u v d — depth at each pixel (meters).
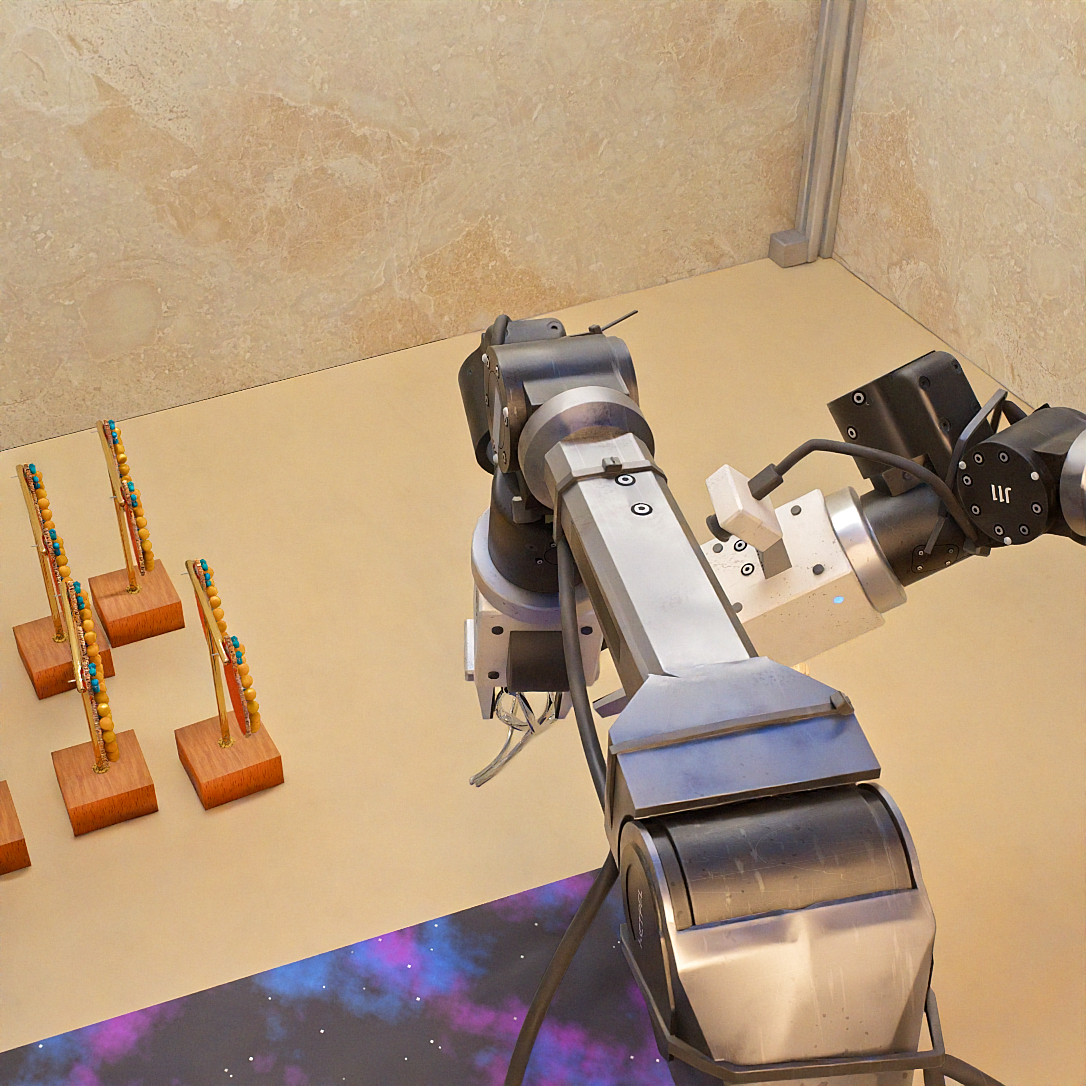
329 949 0.990
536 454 0.675
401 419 1.433
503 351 0.701
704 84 1.511
